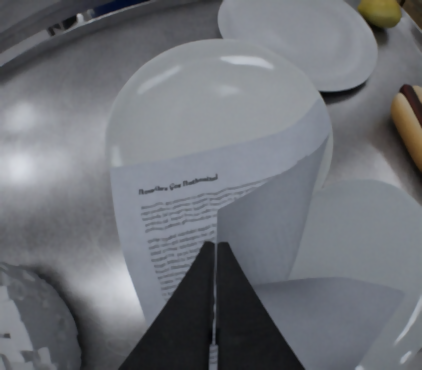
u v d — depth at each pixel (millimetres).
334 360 131
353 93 292
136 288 222
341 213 239
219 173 252
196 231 228
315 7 318
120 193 236
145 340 84
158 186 244
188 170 253
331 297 130
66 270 238
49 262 240
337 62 293
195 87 280
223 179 250
